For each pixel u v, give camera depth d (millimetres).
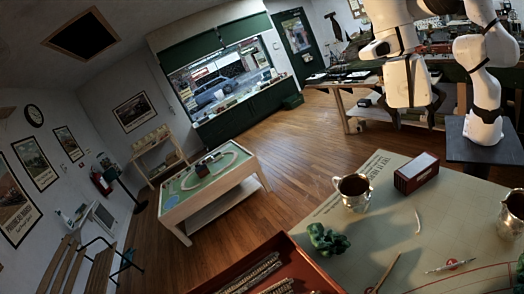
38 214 1017
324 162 2039
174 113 3826
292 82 4313
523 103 445
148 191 3512
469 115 501
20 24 622
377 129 2086
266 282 368
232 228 1748
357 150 1945
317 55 5173
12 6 427
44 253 859
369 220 396
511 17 914
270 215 1705
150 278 1475
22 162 1041
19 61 923
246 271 407
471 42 336
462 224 250
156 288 1345
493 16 235
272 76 4282
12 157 923
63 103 2284
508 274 105
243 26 3510
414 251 277
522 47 339
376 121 2238
